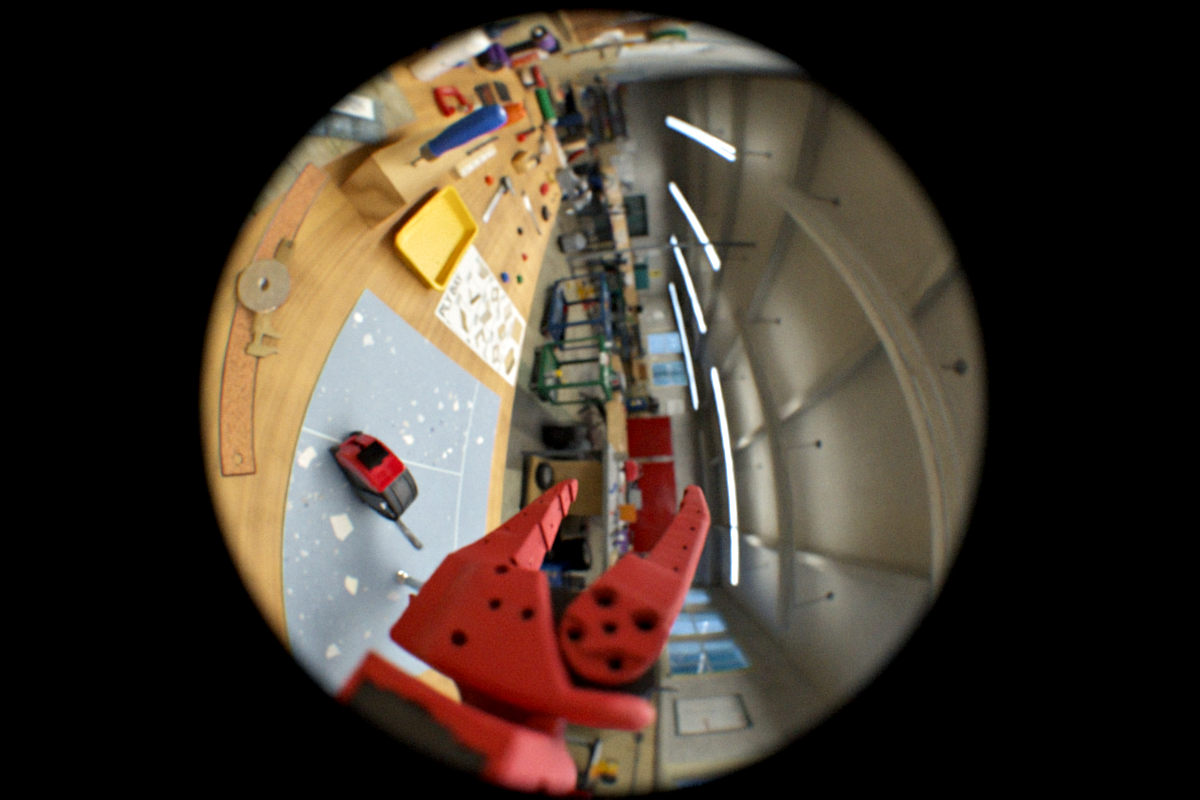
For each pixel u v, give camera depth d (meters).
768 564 3.546
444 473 0.312
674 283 10.785
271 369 0.097
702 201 5.252
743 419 5.367
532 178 0.635
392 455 0.176
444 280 0.299
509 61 0.253
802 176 1.557
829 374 1.969
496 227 0.459
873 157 0.627
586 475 2.399
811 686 1.186
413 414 0.268
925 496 0.807
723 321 6.108
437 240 0.290
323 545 0.122
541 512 0.091
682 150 5.105
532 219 0.653
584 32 0.243
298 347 0.122
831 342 2.124
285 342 0.109
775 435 2.680
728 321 5.725
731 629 3.459
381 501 0.155
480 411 0.415
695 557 0.063
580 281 4.699
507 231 0.508
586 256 4.108
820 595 1.876
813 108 0.776
